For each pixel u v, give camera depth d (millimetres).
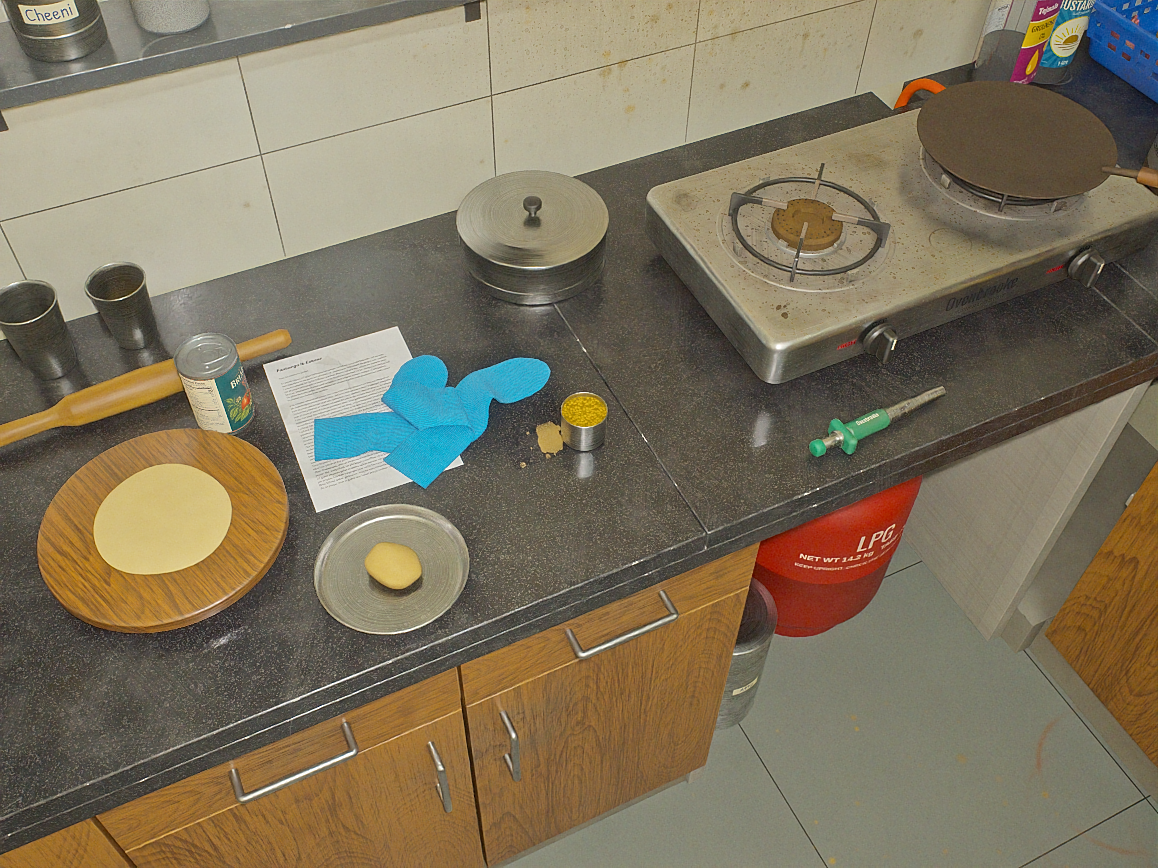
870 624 2102
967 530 2023
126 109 1240
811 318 1287
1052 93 1502
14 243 1293
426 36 1340
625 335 1394
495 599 1147
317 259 1474
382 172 1450
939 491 2063
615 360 1366
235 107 1295
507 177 1483
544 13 1390
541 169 1566
